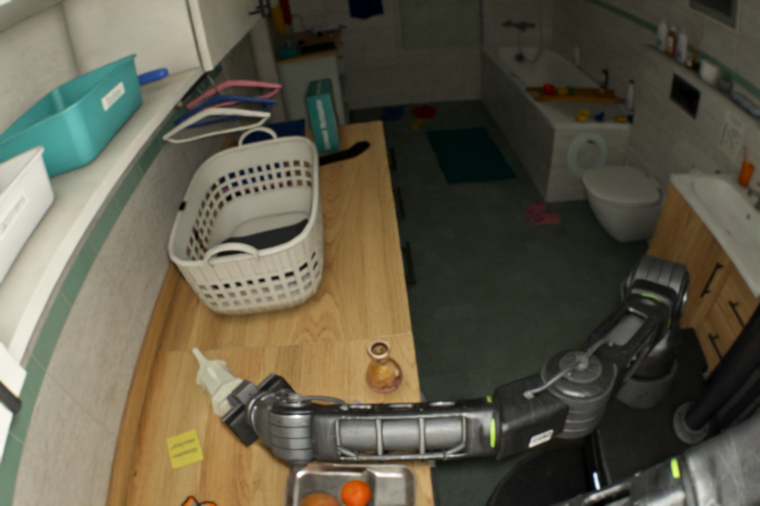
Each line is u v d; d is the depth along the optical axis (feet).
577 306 6.745
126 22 2.023
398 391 2.743
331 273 3.597
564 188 8.594
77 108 1.332
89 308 2.360
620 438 2.020
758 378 1.585
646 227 6.800
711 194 4.588
